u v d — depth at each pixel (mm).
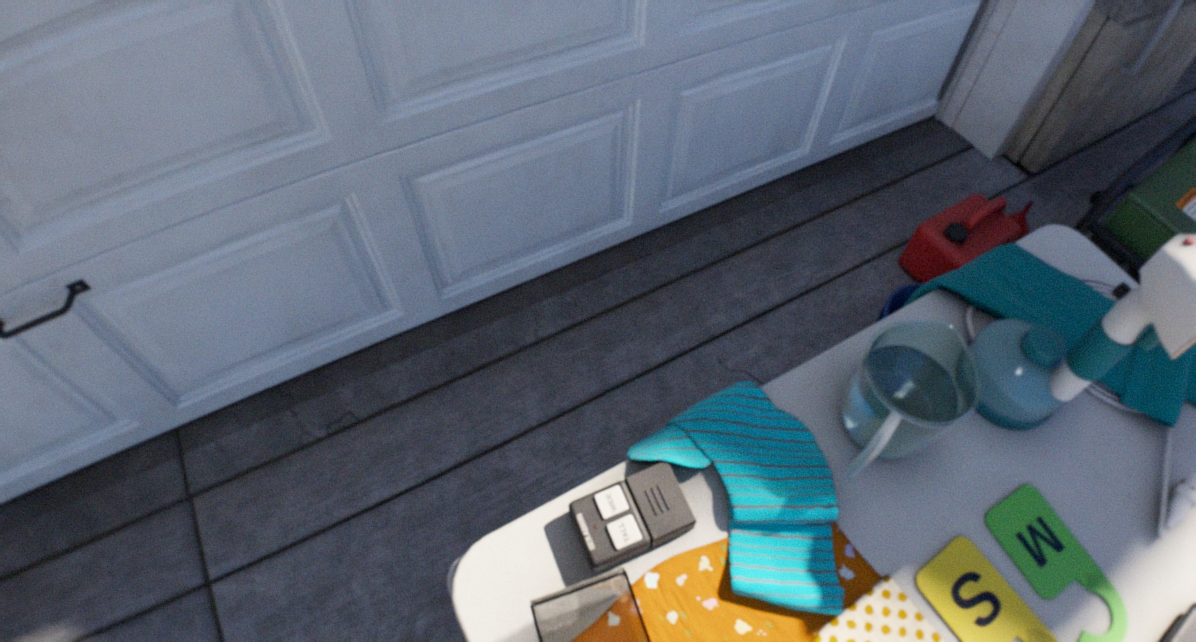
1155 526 580
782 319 1612
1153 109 2348
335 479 1297
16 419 1059
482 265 1492
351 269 1283
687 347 1554
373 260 1308
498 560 541
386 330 1473
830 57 1631
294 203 1094
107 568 1136
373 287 1359
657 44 1274
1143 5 1558
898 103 1970
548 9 1088
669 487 562
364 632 1123
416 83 1061
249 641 1091
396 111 1081
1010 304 720
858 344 698
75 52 734
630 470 597
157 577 1140
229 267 1114
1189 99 2412
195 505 1242
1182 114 2335
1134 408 647
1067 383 583
